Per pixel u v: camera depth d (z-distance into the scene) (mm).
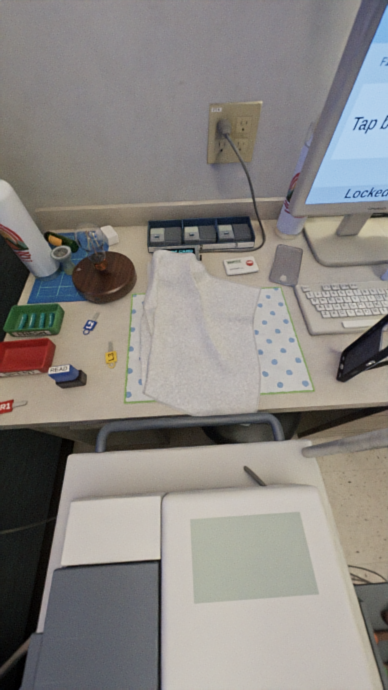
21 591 741
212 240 667
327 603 240
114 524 278
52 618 239
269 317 553
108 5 398
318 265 635
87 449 1095
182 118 530
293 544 263
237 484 355
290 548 261
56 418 446
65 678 220
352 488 1006
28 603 768
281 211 653
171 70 466
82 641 231
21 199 661
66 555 264
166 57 451
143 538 271
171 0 397
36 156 576
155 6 401
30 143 553
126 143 563
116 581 252
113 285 564
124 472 365
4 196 444
